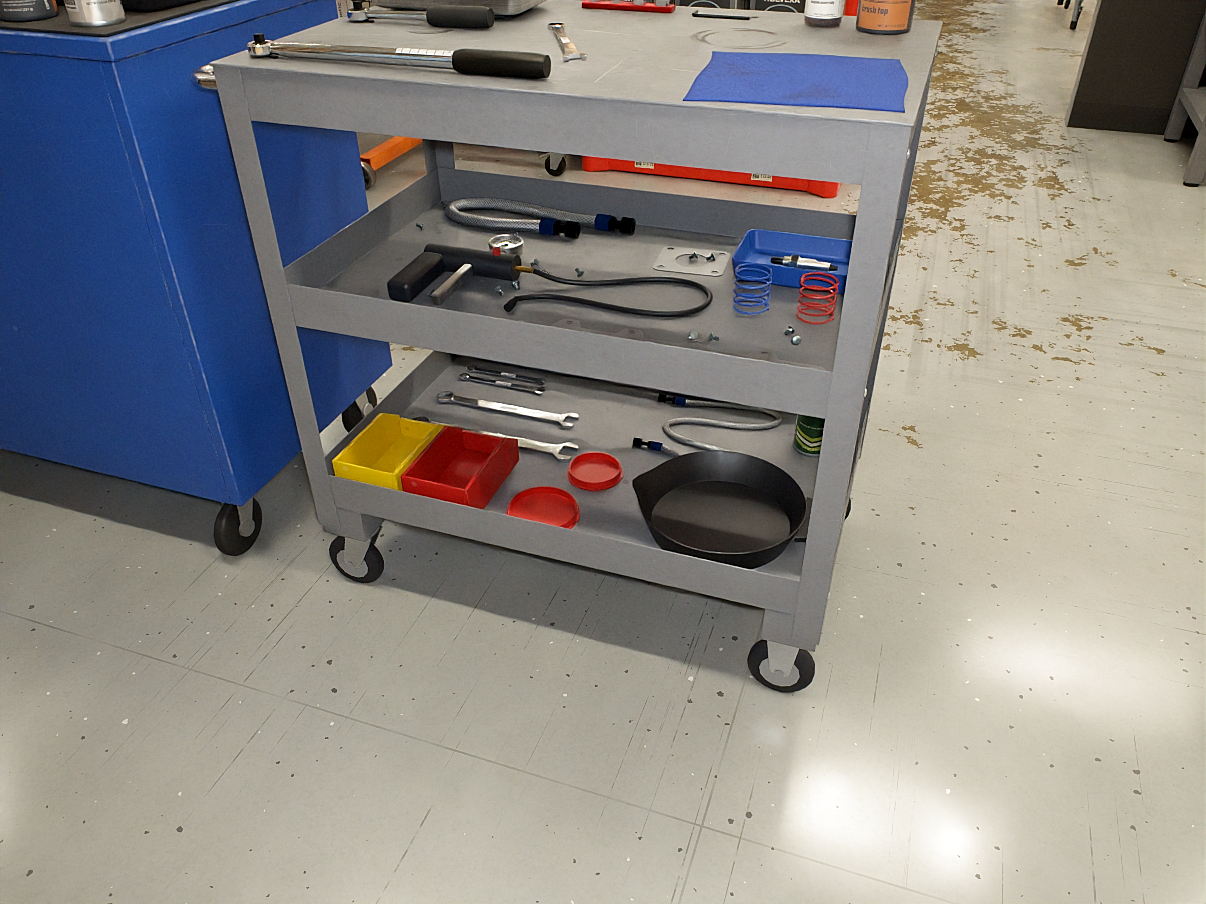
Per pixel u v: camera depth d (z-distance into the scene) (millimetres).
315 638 1517
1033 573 1629
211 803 1270
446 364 1824
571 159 3481
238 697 1419
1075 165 3381
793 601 1264
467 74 1049
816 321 1287
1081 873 1178
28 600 1593
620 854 1204
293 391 1364
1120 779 1290
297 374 1342
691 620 1543
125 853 1211
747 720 1376
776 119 926
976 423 2014
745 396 1113
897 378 2171
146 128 1222
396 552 1687
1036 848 1207
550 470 1549
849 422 1082
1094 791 1274
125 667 1469
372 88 1056
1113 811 1249
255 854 1208
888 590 1597
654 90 986
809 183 3147
